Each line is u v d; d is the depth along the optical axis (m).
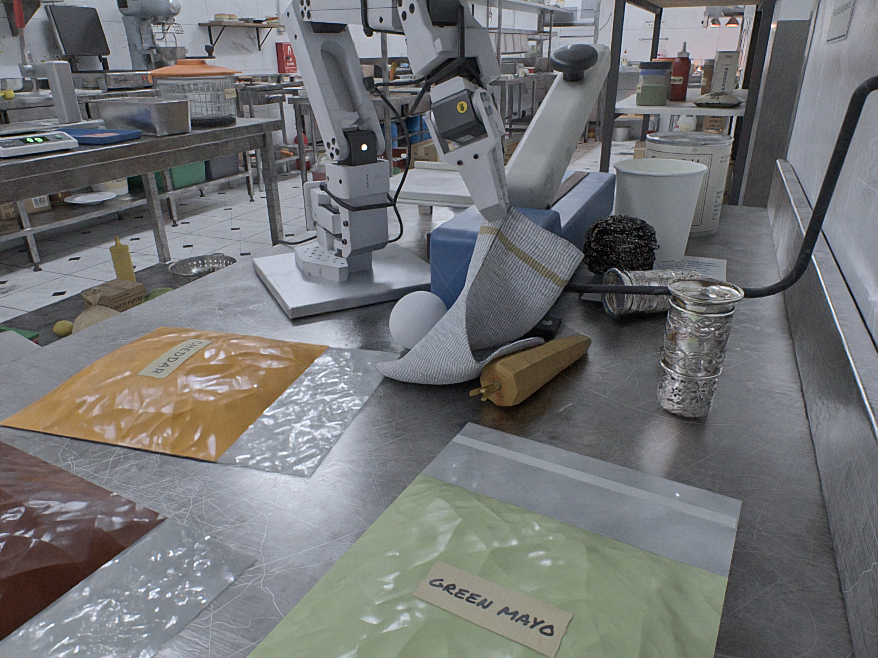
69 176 1.688
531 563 0.263
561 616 0.239
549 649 0.226
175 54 4.245
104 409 0.397
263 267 0.656
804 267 0.392
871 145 0.440
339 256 0.655
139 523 0.315
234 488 0.343
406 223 0.860
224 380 0.423
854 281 0.424
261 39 5.742
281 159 5.620
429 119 0.444
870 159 0.436
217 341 0.469
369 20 0.475
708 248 0.739
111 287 2.275
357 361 0.481
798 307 0.502
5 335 1.818
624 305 0.529
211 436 0.379
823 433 0.351
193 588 0.279
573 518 0.318
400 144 8.064
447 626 0.235
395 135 7.162
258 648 0.249
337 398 0.430
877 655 0.220
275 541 0.306
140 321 0.557
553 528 0.291
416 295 0.484
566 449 0.373
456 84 0.434
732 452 0.368
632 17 7.877
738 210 0.907
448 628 0.234
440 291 0.524
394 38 7.972
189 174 4.490
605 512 0.322
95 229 4.349
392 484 0.345
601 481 0.342
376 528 0.309
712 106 2.084
